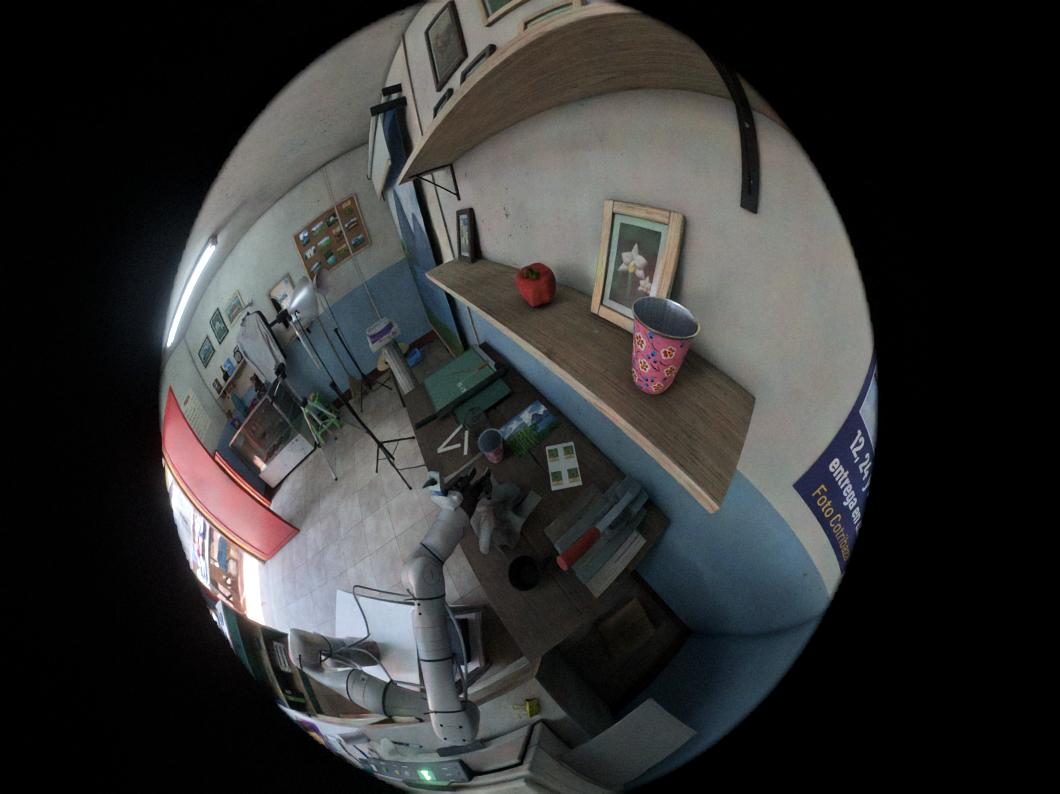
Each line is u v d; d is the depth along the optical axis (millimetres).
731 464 178
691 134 115
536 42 53
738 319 204
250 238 777
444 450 833
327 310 1875
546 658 578
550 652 682
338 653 248
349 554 1279
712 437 205
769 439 206
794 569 130
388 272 2154
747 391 226
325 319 1903
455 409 929
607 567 461
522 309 451
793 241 77
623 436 582
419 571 327
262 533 1030
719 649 327
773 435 197
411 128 612
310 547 1294
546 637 412
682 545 514
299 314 809
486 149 418
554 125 256
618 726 155
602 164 251
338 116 491
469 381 1011
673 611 714
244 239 710
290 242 1209
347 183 1316
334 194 1291
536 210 436
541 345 362
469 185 576
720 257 189
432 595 318
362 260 1890
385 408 2276
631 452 580
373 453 1901
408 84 382
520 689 332
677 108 99
